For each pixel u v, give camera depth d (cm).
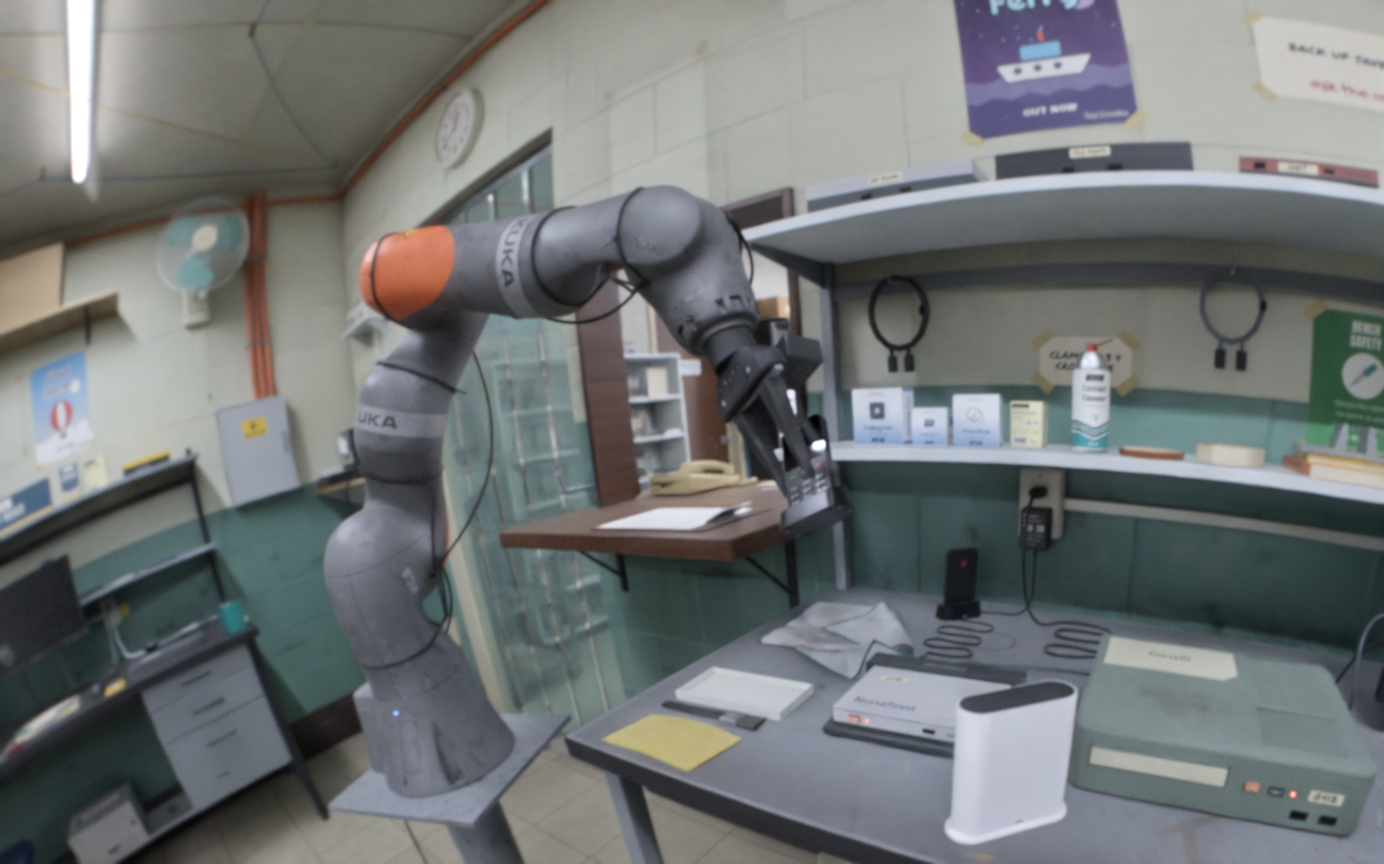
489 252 54.8
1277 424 77.1
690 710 77.9
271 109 87.1
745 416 63.0
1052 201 62.8
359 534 68.9
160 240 93.2
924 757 66.5
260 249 145.0
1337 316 65.5
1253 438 79.8
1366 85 44.5
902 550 118.2
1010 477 102.0
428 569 78.7
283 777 206.3
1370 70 42.4
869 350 104.1
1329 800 47.0
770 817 59.1
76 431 99.3
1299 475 65.0
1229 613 92.4
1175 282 74.2
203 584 167.6
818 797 60.7
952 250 89.3
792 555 130.5
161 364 126.3
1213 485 85.9
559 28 96.5
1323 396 71.6
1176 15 53.2
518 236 54.2
